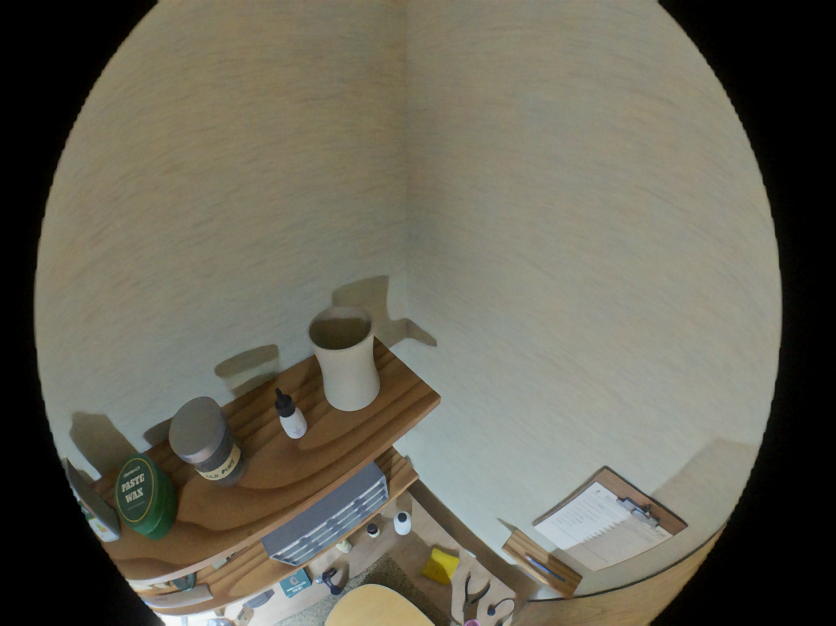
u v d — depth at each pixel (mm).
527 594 645
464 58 244
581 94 173
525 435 409
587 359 278
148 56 87
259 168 252
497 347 395
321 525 382
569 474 351
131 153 134
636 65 113
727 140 63
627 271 209
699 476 150
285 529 348
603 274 232
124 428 204
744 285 93
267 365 368
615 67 131
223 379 319
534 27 166
